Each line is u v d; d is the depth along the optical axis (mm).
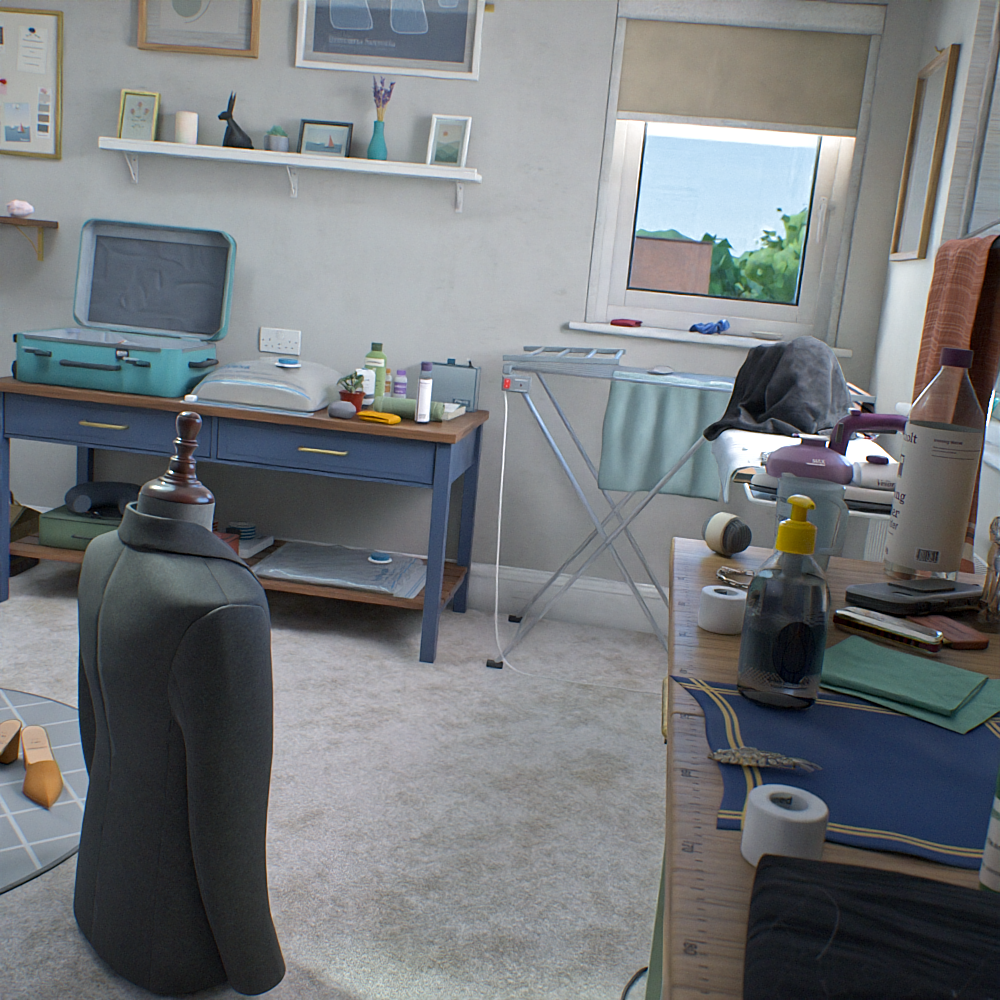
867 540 2967
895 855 659
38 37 3897
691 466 3373
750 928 525
